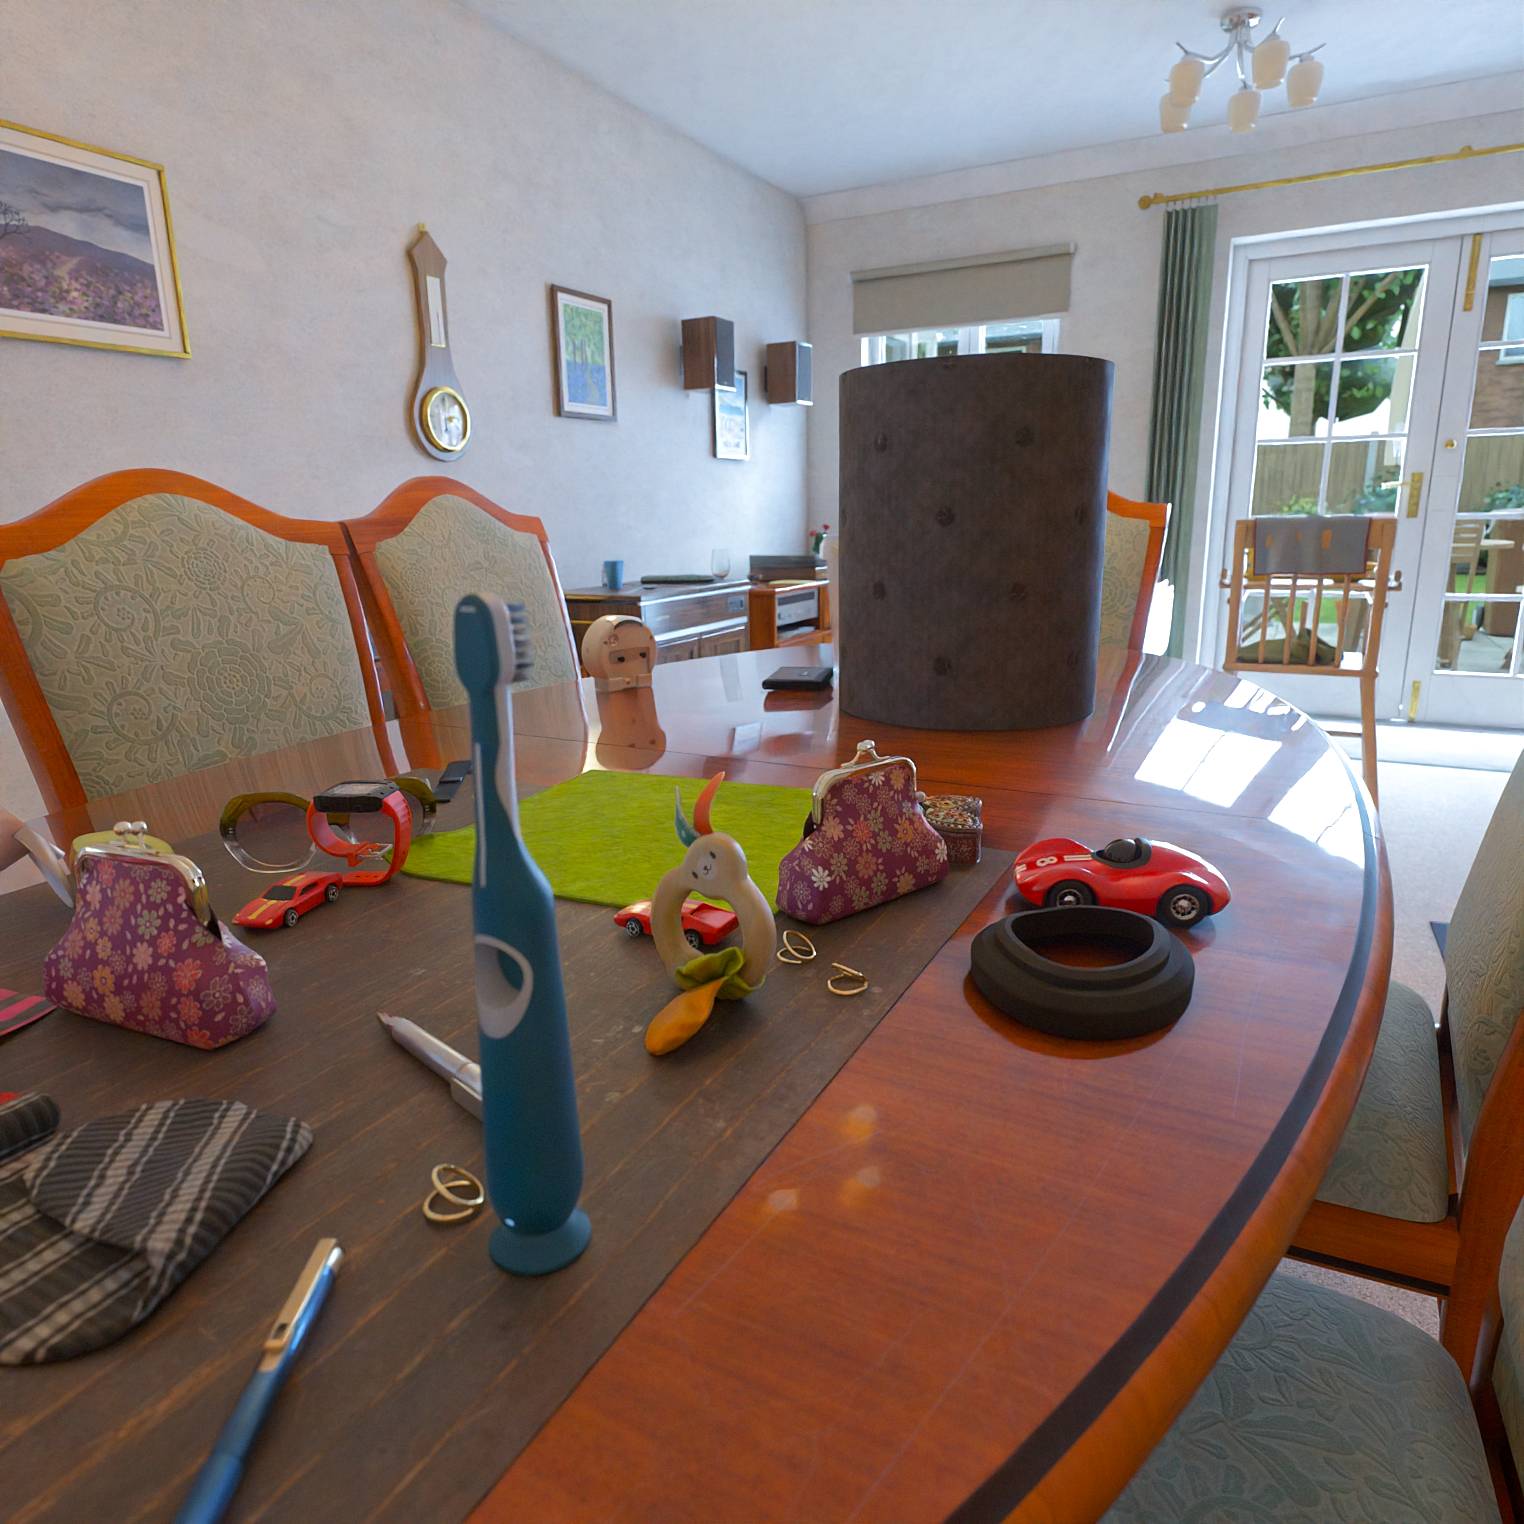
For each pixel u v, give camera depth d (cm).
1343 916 60.7
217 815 85.8
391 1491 26.0
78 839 65.3
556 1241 33.7
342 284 279.5
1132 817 80.5
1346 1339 60.7
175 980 47.2
